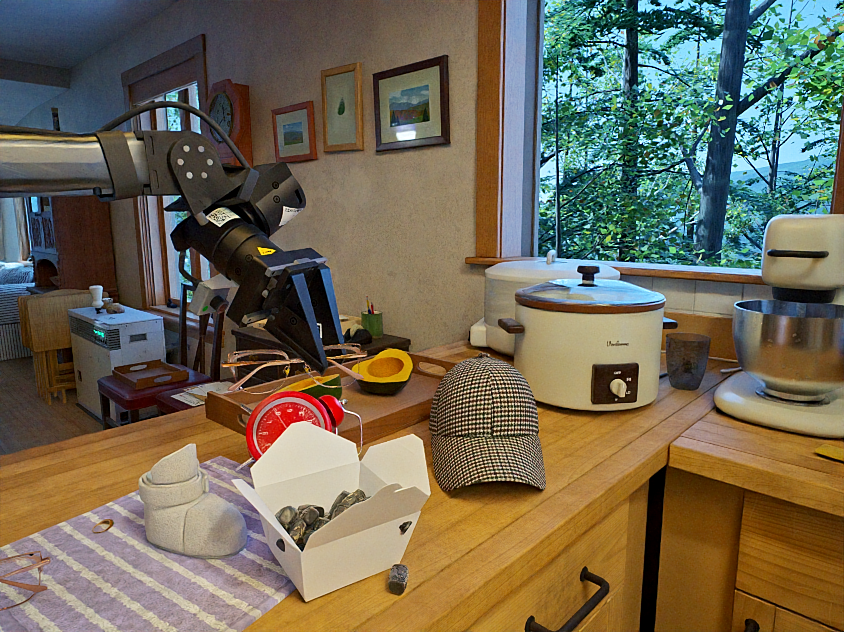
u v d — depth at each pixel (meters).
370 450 0.645
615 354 0.953
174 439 0.894
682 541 0.931
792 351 0.886
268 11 2.545
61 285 4.077
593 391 0.956
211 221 0.569
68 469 0.790
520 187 1.854
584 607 0.682
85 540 0.609
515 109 1.788
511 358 1.391
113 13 3.311
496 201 1.788
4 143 0.438
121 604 0.508
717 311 1.386
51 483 0.748
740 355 0.975
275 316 0.566
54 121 4.235
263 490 0.580
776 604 0.831
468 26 1.801
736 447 0.854
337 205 2.373
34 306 3.706
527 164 1.901
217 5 2.843
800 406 0.928
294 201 0.619
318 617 0.496
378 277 2.249
